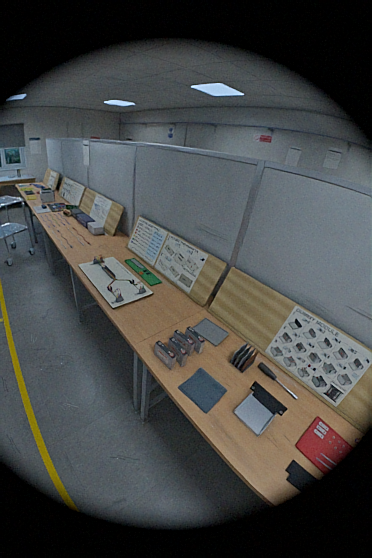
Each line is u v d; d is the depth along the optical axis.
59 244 1.933
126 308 1.313
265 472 0.661
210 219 1.364
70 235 2.123
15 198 2.994
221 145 4.006
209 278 1.395
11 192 5.494
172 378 0.956
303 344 1.004
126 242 2.124
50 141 3.691
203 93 3.004
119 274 1.594
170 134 4.925
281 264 1.085
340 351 0.893
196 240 1.513
